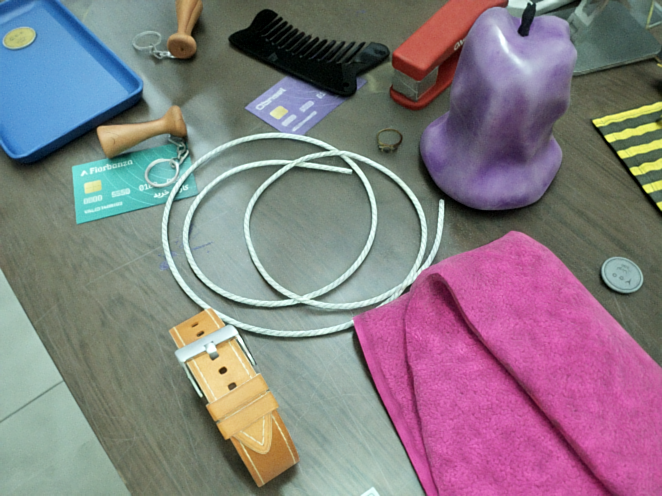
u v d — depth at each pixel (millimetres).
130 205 413
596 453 282
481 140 358
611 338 316
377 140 438
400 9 530
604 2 459
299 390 342
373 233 392
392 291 366
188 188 421
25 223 407
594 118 450
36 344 1331
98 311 370
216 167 432
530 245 350
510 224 403
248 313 369
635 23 507
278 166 432
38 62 492
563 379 301
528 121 343
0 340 1337
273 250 394
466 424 307
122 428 331
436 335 329
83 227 405
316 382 345
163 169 430
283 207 412
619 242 394
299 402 338
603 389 300
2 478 1173
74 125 435
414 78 435
